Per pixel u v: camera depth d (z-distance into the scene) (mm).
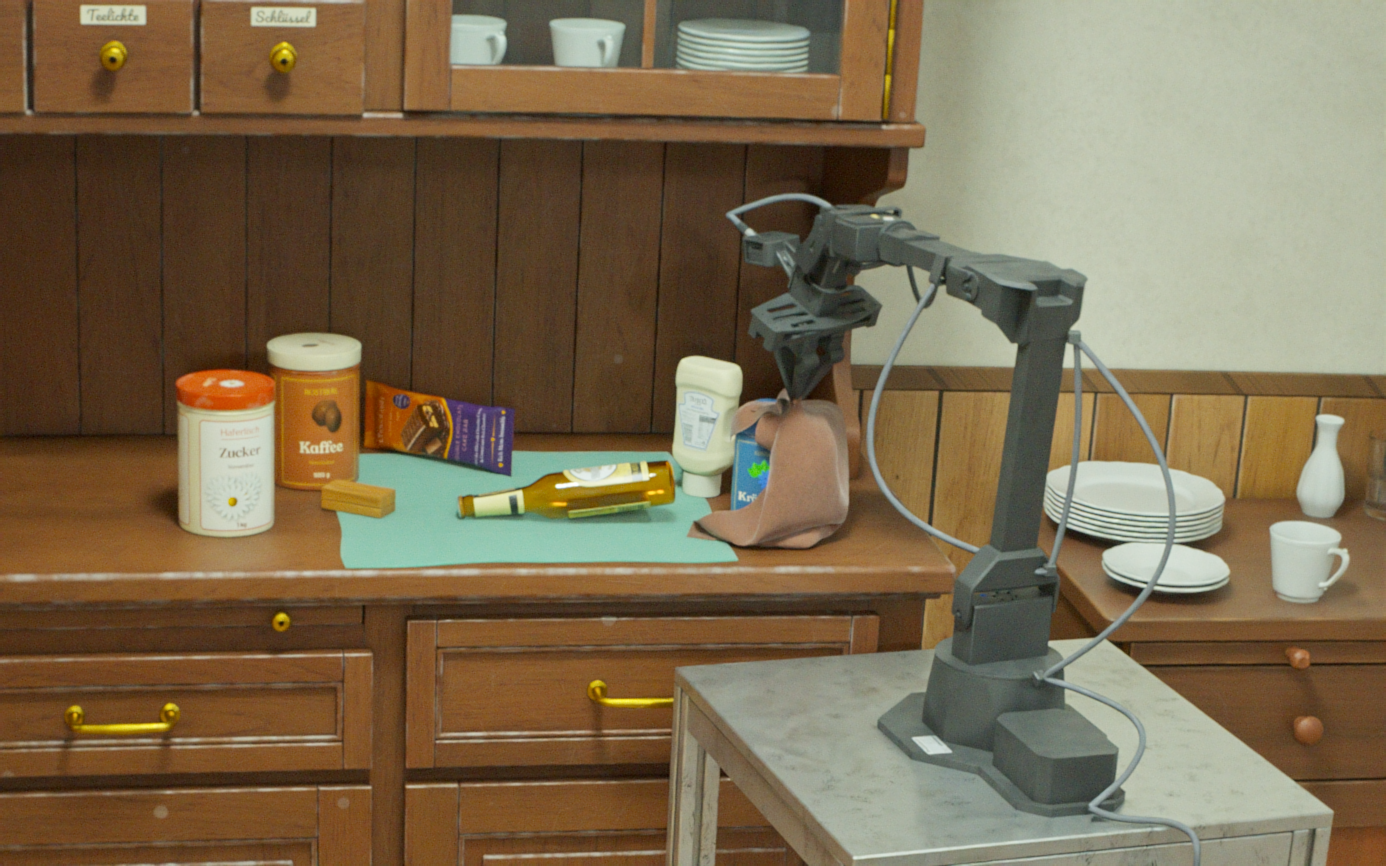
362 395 3283
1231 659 3171
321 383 3038
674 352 3339
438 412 3180
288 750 2924
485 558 2906
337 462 3083
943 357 3436
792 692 2838
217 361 3231
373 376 3277
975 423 3473
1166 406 3514
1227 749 2773
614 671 2970
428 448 3202
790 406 2975
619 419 3358
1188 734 2803
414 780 2982
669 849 2954
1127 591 3201
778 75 2894
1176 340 3488
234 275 3195
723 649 2981
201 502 2909
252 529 2931
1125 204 3403
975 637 2689
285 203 3174
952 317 3418
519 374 3311
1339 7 3355
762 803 2686
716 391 3090
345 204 3189
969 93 3309
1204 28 3333
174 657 2859
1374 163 3445
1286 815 2629
